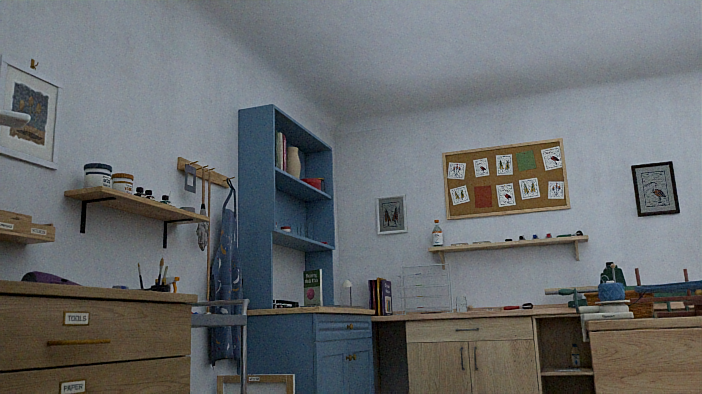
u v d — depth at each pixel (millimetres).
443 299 4499
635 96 4324
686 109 4196
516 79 4252
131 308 1553
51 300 1310
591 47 3791
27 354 1236
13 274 1932
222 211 3091
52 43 2192
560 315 3691
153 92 2740
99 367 1424
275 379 2814
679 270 4021
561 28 3531
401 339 4544
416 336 3954
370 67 3972
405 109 4764
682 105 4209
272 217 3283
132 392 1522
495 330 3799
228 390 2897
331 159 4252
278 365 3099
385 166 4850
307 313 3101
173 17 2955
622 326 1695
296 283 4008
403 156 4816
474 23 3438
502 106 4623
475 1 3203
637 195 4176
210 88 3220
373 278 4706
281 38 3534
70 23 2288
